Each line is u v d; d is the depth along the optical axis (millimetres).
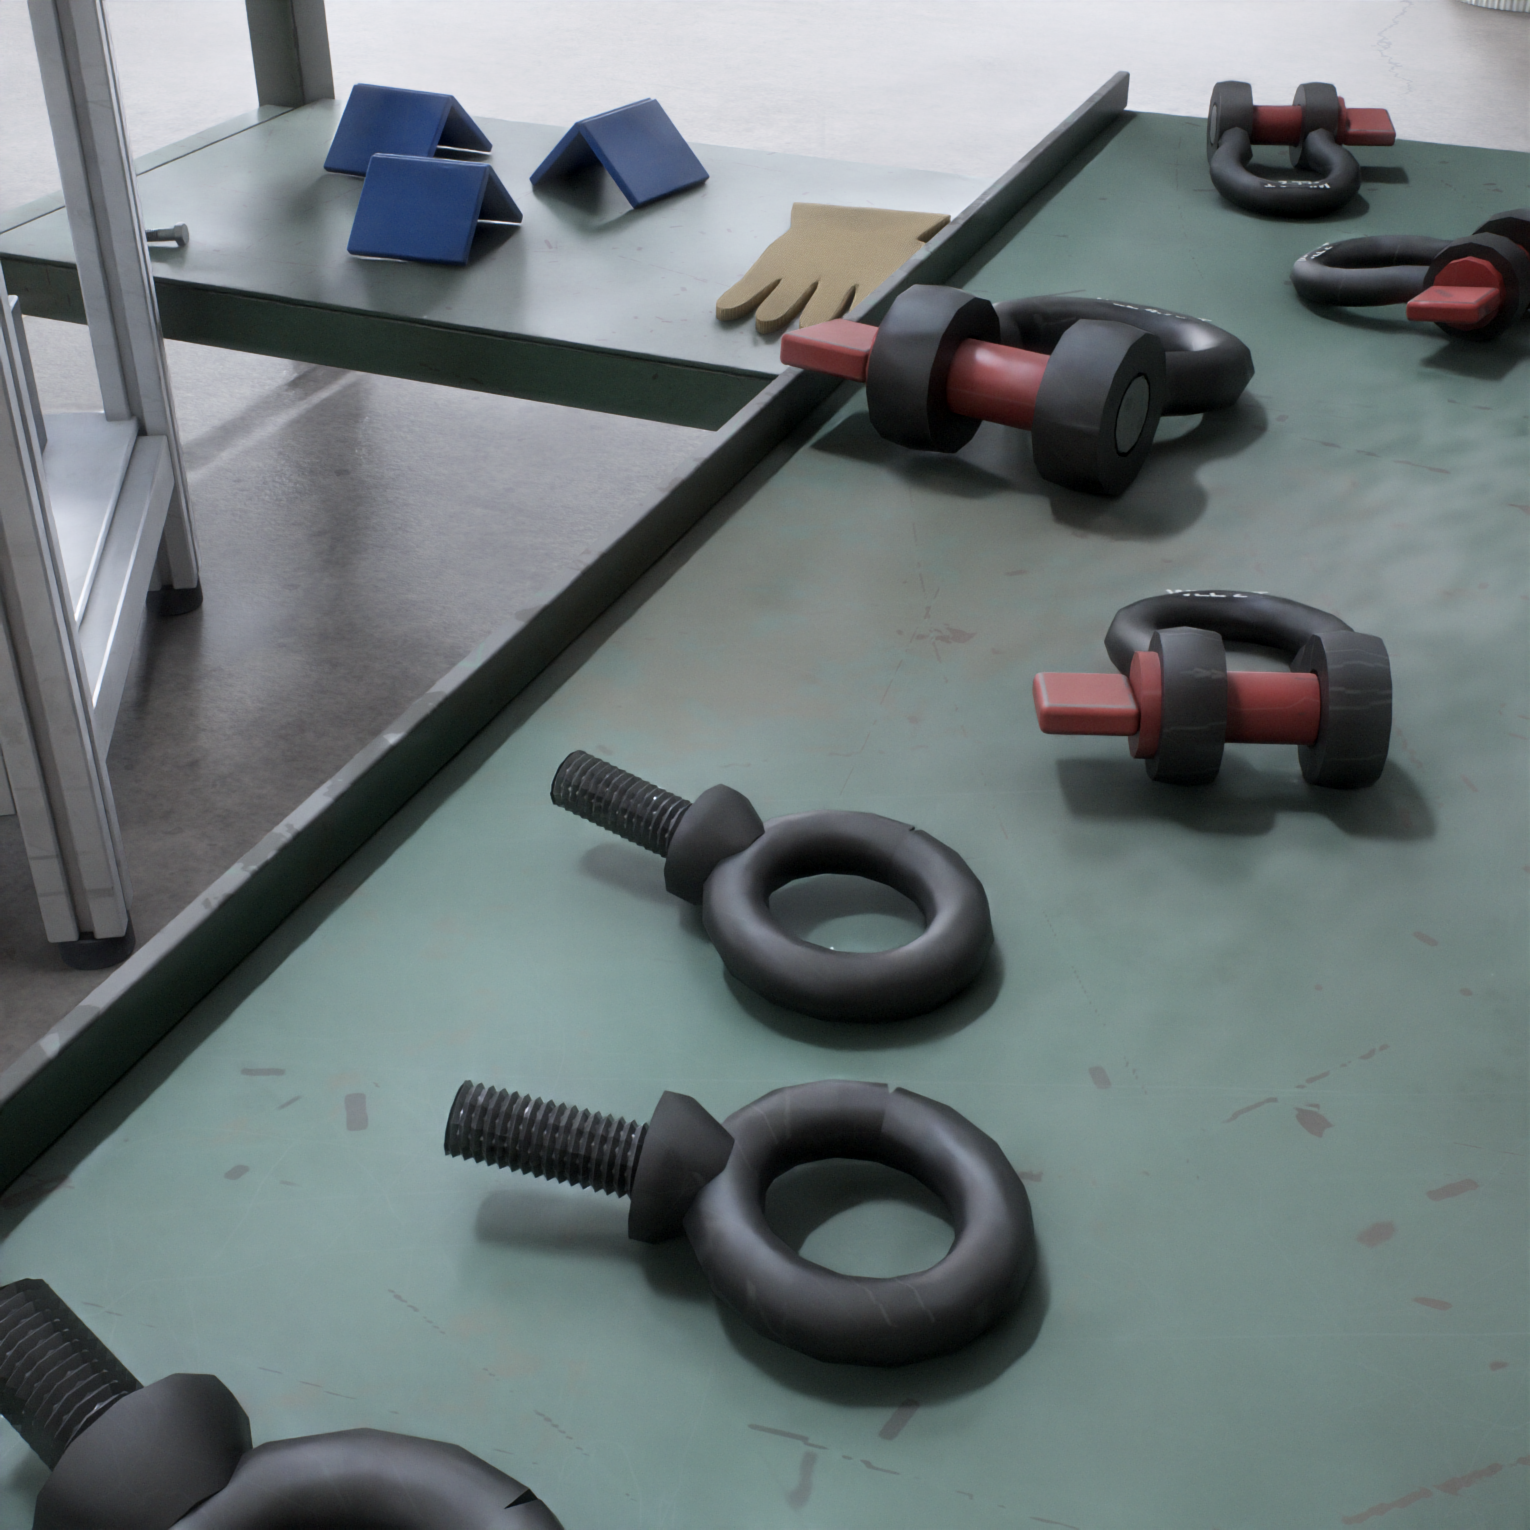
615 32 2965
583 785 400
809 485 565
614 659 481
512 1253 321
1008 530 541
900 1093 332
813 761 444
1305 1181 335
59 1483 254
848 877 407
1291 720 422
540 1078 356
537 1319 309
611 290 1382
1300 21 3048
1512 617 501
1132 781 437
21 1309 277
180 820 1230
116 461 1311
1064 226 760
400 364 1356
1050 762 444
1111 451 540
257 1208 329
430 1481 261
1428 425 603
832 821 395
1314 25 3026
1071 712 419
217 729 1319
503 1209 329
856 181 1598
